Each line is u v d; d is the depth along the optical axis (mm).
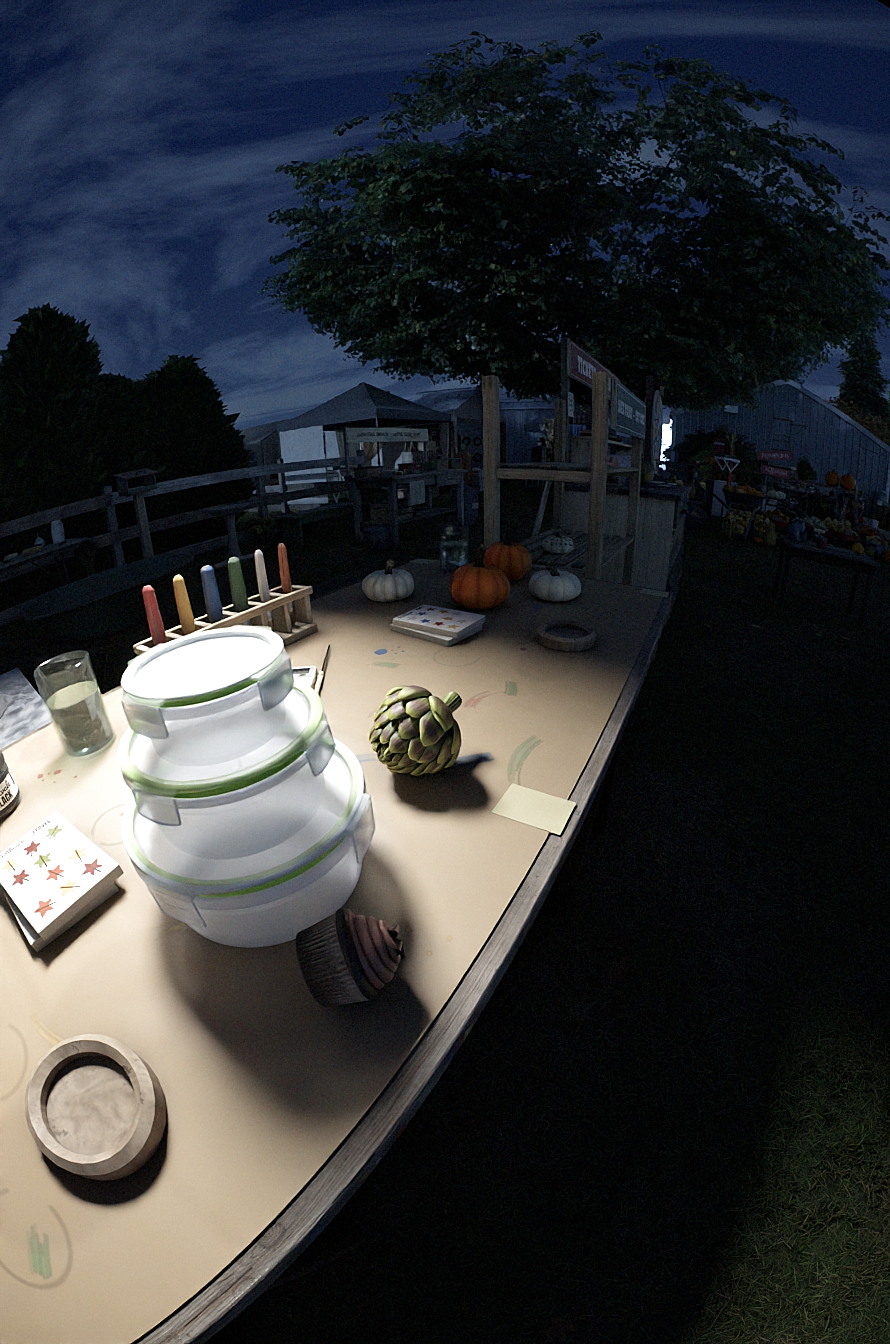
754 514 6361
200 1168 165
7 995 235
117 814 444
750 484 8397
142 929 321
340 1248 381
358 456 7757
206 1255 114
